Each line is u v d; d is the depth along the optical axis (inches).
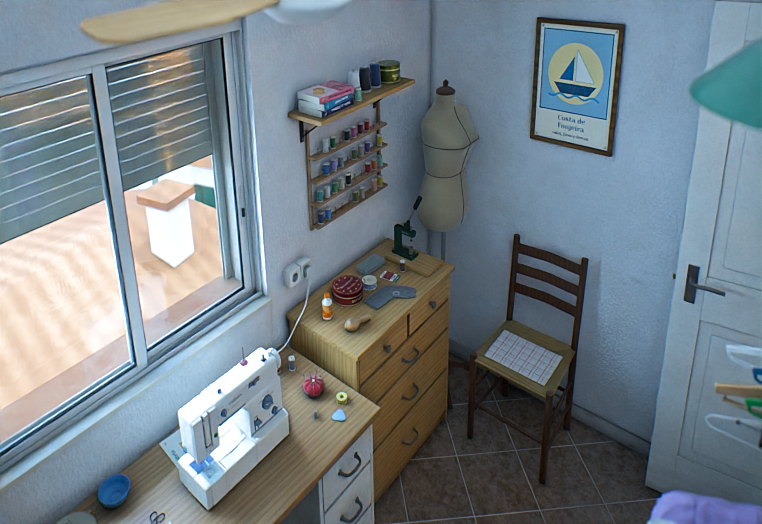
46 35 65.96
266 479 79.26
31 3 64.20
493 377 136.19
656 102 99.51
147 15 36.08
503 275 129.05
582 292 113.23
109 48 73.21
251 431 81.01
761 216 87.37
